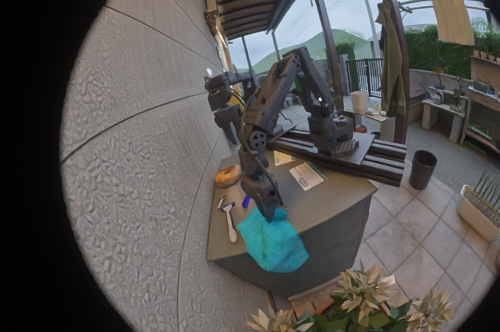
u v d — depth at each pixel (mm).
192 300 110
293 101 4880
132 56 114
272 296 390
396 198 968
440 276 327
